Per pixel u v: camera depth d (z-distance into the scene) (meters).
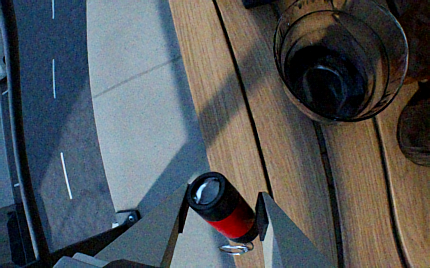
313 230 0.270
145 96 0.374
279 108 0.287
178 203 0.120
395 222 0.240
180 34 0.329
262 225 0.118
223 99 0.309
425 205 0.226
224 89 0.308
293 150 0.281
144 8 0.381
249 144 0.298
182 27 0.329
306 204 0.274
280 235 0.099
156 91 0.368
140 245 0.084
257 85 0.295
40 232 0.225
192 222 0.347
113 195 0.394
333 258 0.258
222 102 0.309
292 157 0.281
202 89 0.318
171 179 0.358
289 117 0.283
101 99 0.404
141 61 0.378
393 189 0.238
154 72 0.370
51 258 0.228
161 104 0.365
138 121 0.377
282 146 0.285
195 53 0.322
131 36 0.387
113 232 0.343
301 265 0.079
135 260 0.075
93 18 0.423
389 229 0.237
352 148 0.258
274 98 0.289
